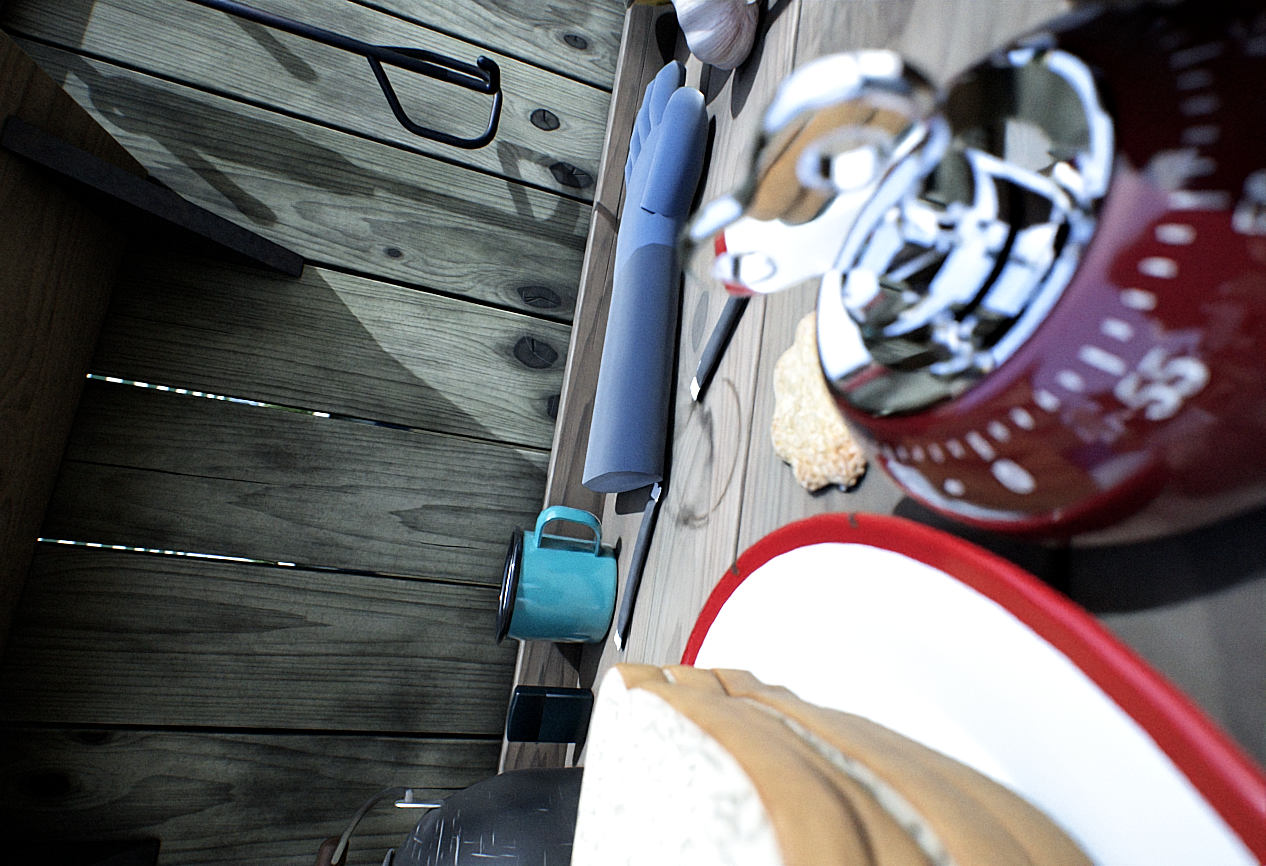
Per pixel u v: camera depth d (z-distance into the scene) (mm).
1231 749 59
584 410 475
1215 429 59
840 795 85
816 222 77
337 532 440
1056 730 82
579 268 519
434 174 489
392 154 480
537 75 526
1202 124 55
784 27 269
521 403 491
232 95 450
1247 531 75
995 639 91
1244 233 53
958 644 101
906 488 95
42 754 375
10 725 375
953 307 76
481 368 484
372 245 468
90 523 395
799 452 172
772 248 84
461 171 496
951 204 78
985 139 80
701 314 312
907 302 82
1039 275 67
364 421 5076
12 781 370
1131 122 58
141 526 404
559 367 504
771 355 220
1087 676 74
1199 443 60
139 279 418
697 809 91
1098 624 73
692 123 339
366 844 425
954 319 79
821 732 103
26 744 374
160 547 406
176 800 394
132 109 427
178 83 444
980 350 73
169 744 396
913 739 110
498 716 460
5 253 320
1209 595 77
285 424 437
